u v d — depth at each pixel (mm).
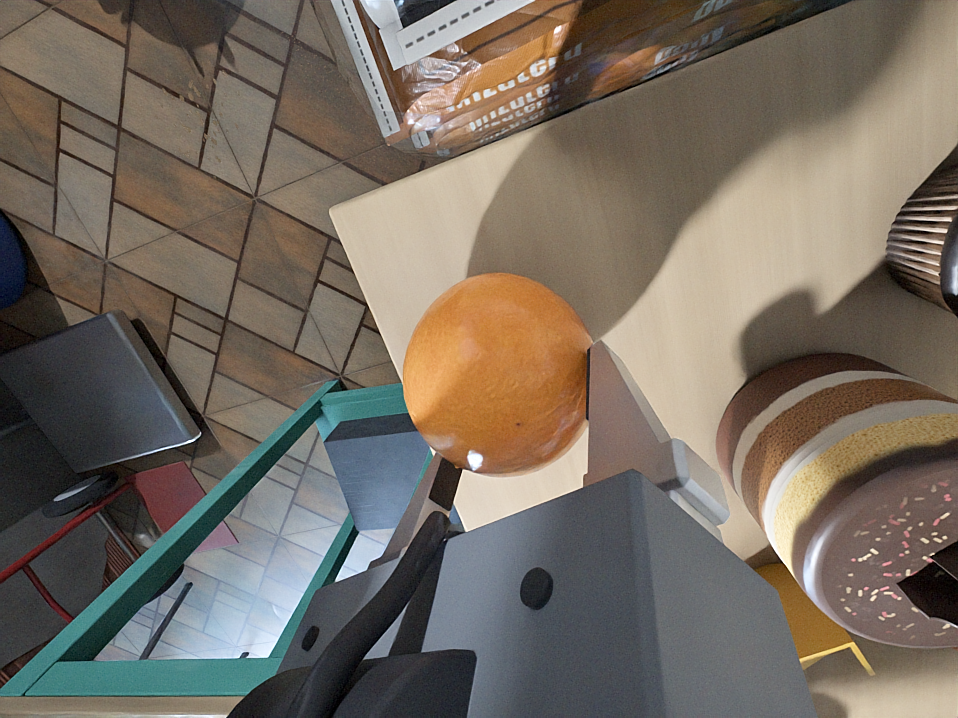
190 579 1628
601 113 161
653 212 172
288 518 1445
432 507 162
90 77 979
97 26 938
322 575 1009
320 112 953
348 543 1118
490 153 171
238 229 1078
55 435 1313
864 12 142
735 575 72
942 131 152
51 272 1186
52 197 1101
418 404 142
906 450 125
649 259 179
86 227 1123
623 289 185
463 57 405
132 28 931
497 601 72
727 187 166
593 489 71
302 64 920
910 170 157
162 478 1431
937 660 246
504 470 144
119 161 1046
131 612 565
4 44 973
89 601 1413
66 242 1146
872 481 126
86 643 509
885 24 142
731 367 193
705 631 57
